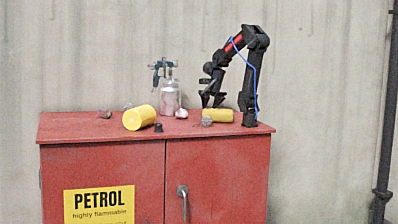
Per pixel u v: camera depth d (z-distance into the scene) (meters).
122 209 1.560
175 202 1.637
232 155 1.704
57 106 1.879
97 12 1.892
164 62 1.905
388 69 2.420
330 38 2.380
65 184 1.470
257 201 1.777
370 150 2.603
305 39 2.319
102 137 1.486
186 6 2.044
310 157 2.436
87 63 1.905
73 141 1.448
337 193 2.549
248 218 1.772
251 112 1.754
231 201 1.730
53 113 1.842
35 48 1.812
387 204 2.518
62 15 1.837
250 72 1.724
